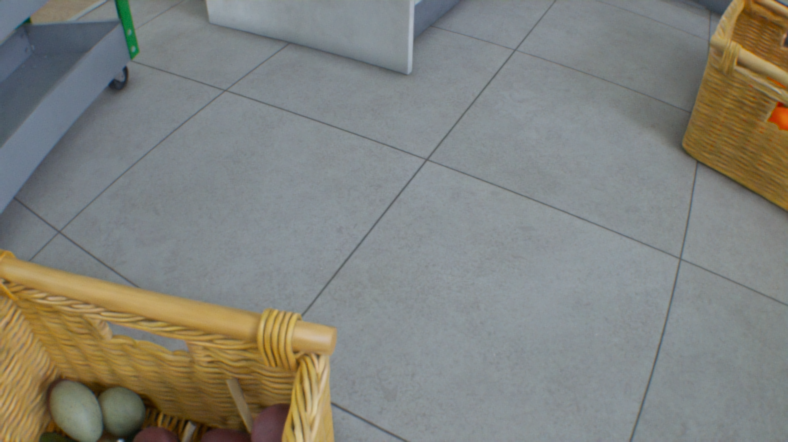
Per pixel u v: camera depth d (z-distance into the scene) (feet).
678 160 3.251
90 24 3.507
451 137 3.335
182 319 1.467
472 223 2.862
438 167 3.149
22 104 3.259
